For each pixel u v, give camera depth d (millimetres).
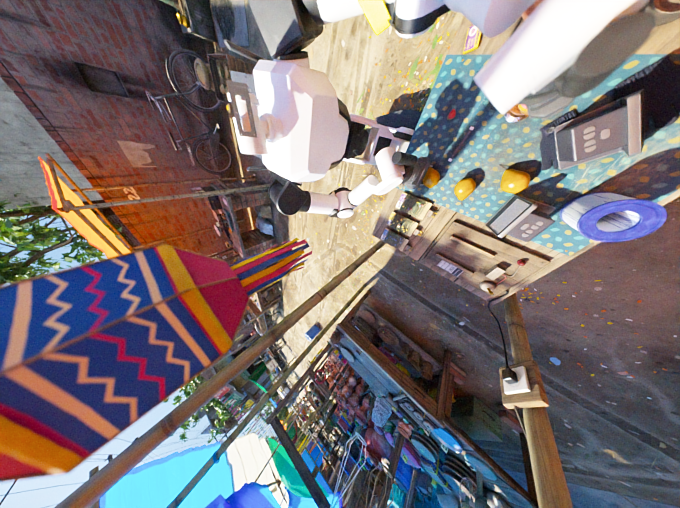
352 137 609
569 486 1623
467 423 1885
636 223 354
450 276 781
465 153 570
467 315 1585
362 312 2236
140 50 2189
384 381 1689
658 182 378
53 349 114
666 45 320
